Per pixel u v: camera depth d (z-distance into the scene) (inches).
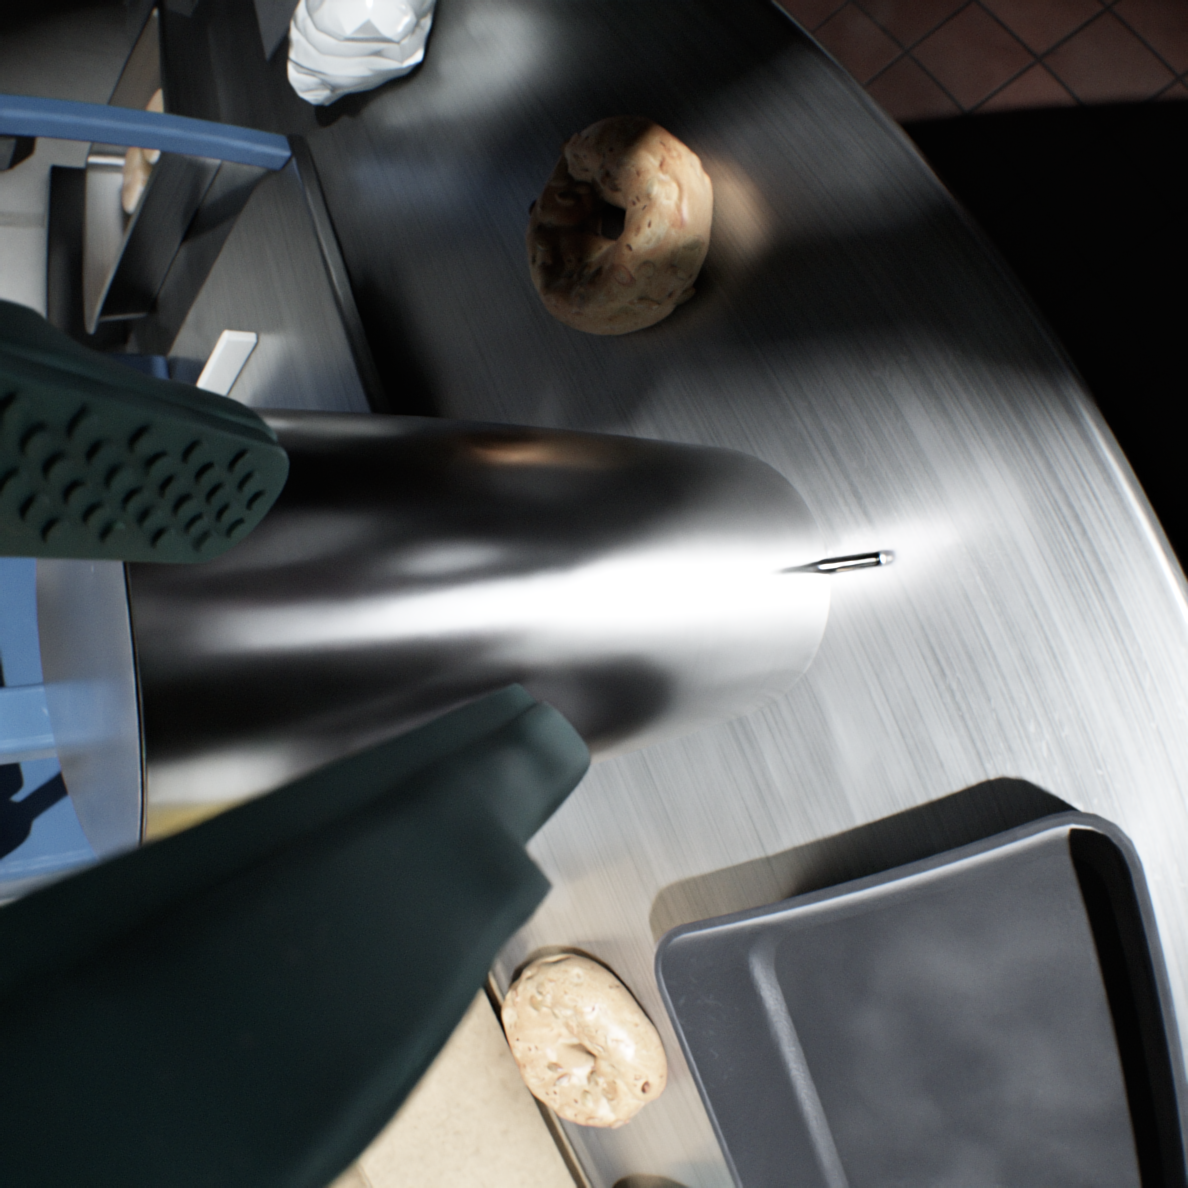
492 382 15.38
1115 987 8.05
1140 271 33.65
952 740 9.92
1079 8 32.15
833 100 10.10
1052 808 8.95
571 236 12.55
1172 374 33.33
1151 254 33.00
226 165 24.22
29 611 18.29
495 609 6.84
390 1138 12.95
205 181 24.68
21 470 2.17
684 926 10.88
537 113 14.11
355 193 18.45
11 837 15.56
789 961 11.56
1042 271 37.67
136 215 23.86
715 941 11.57
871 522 10.56
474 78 15.28
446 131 15.97
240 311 20.76
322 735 5.81
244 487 3.40
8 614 17.83
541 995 13.87
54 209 31.65
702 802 12.75
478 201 15.37
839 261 10.46
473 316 15.64
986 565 9.49
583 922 14.72
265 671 5.37
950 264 9.36
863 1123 10.60
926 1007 9.98
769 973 11.77
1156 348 33.76
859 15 42.16
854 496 10.71
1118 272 34.56
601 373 13.56
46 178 33.15
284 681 5.49
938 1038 9.82
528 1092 14.92
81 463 2.42
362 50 15.39
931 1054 9.88
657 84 12.18
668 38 11.90
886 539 10.43
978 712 9.66
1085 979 8.36
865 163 9.95
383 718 6.17
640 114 12.49
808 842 11.48
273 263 19.36
